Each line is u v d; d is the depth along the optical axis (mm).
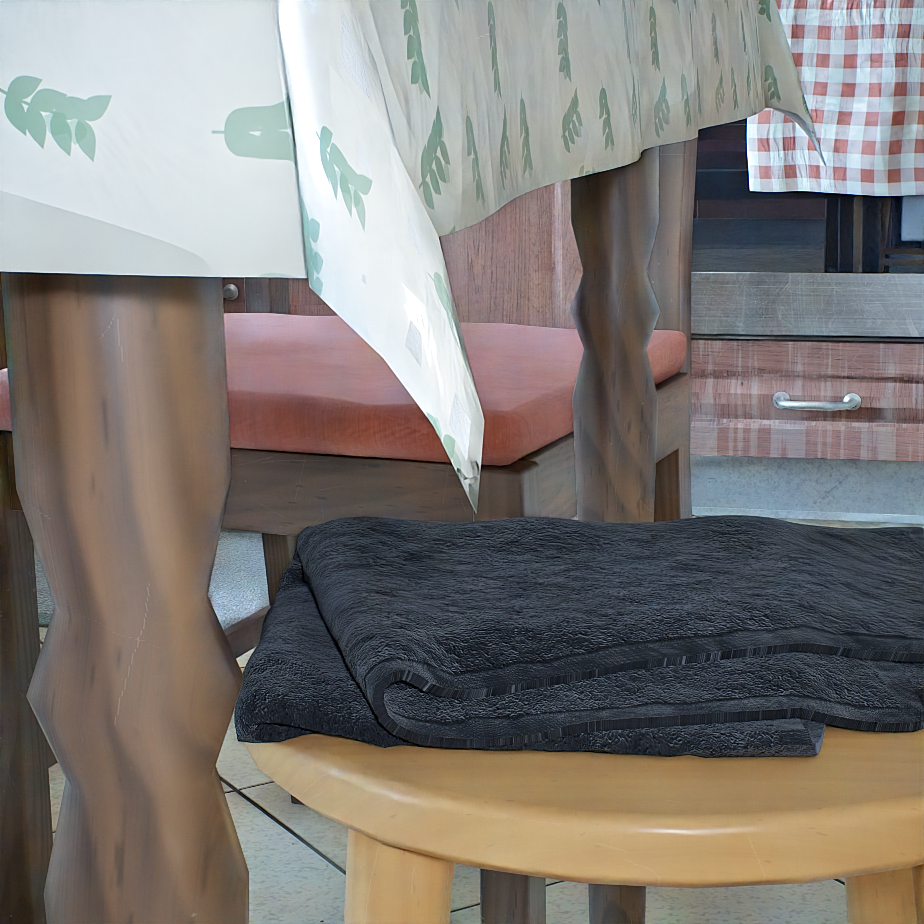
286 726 655
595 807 591
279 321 1576
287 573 788
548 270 2746
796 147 2533
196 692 452
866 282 2612
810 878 588
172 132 356
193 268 358
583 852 586
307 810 1766
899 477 2747
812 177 2534
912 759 625
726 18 950
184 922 460
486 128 474
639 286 1085
